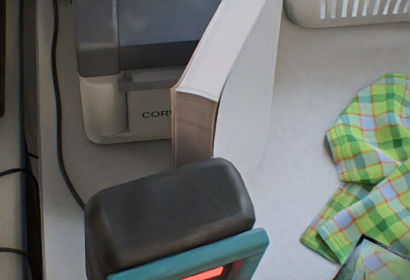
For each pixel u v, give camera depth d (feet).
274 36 2.097
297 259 2.243
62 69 2.608
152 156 2.426
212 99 1.731
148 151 2.436
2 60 2.964
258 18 1.878
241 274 1.724
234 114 1.940
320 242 2.269
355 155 2.403
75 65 2.618
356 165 2.394
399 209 2.299
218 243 1.589
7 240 2.644
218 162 1.643
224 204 1.606
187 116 1.794
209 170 1.630
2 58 2.969
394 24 2.748
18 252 2.596
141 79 2.245
